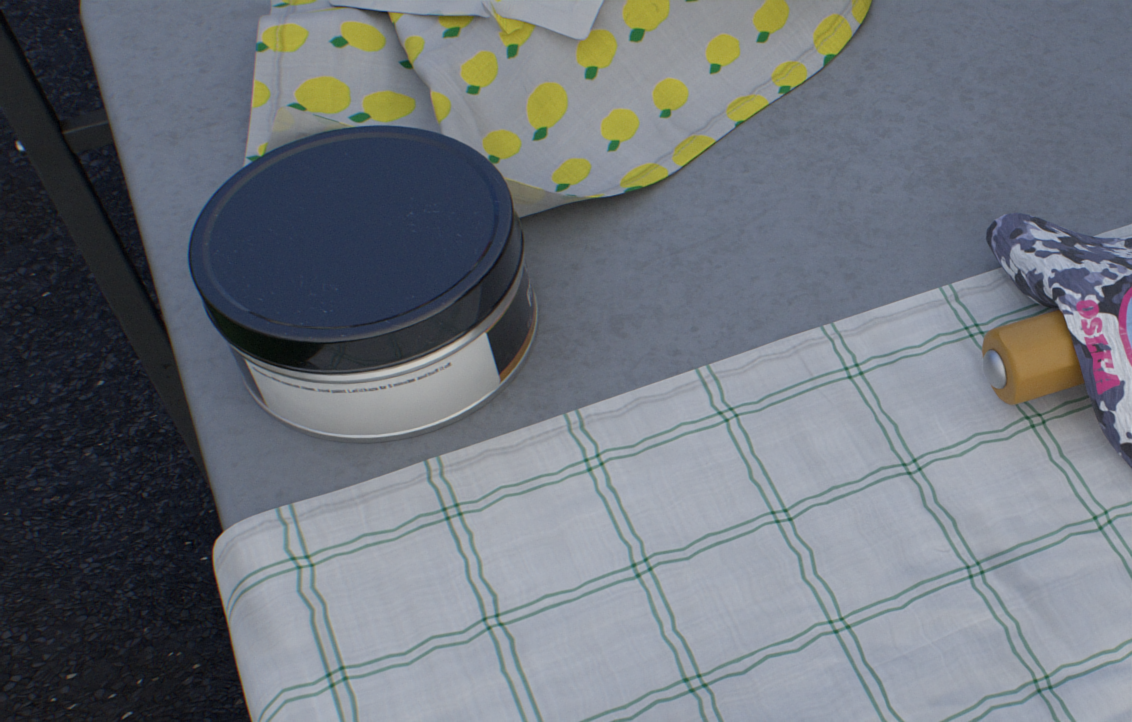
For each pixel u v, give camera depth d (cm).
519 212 69.2
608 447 62.8
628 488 61.6
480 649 56.9
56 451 152.0
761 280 68.9
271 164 63.3
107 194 173.4
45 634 139.9
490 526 60.2
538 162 72.5
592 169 72.4
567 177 72.0
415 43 73.3
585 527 60.4
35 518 147.2
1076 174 74.1
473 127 72.2
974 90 77.5
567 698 55.9
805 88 76.9
